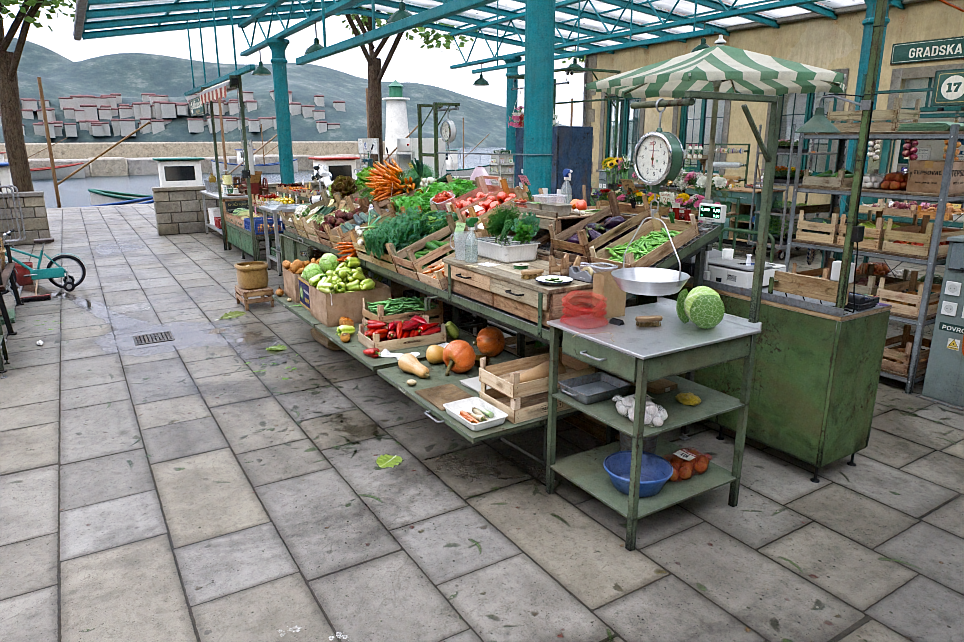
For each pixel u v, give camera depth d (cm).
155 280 813.3
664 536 281.6
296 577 255.2
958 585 248.2
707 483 294.9
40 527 287.6
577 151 733.4
